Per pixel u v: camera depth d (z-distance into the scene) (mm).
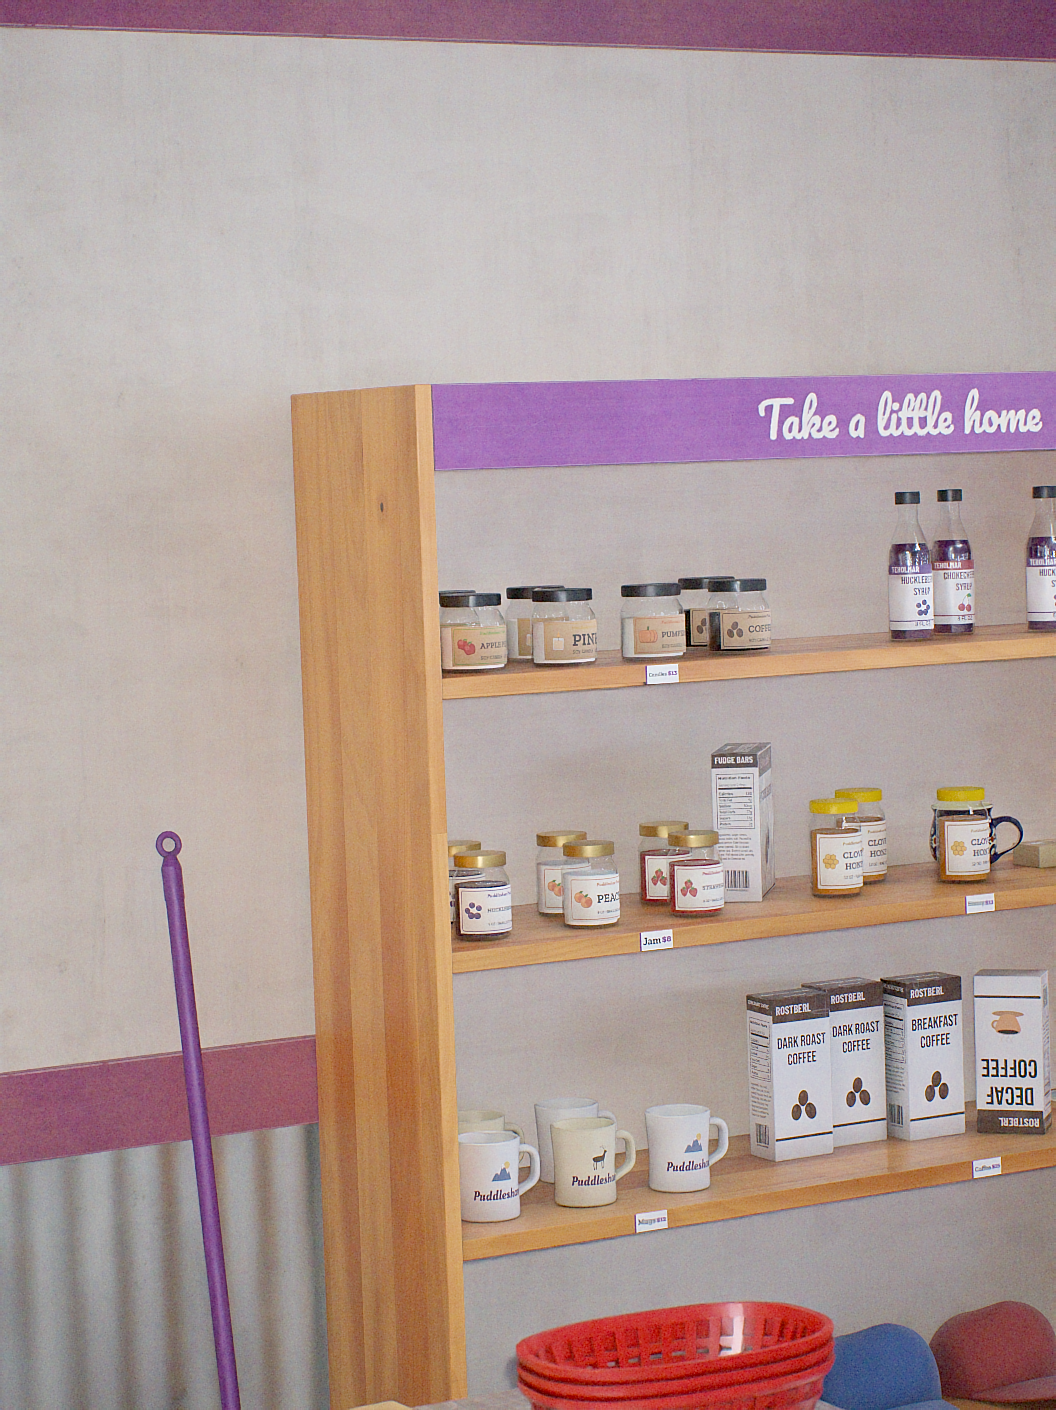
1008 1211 4801
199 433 4184
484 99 4355
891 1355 4468
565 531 4406
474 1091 4377
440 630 4154
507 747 4378
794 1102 4401
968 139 4723
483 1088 4383
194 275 4172
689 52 4499
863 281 4649
